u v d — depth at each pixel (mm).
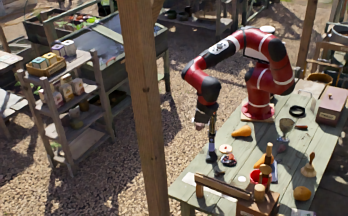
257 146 2126
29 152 3301
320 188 2801
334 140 2141
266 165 1571
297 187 1772
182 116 3657
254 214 1614
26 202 2810
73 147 3119
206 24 4922
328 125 2261
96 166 3107
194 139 3351
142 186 2896
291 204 1765
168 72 3901
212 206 1775
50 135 2859
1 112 3432
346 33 3341
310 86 2746
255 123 2308
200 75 1583
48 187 2931
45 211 2725
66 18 4108
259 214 1596
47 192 2881
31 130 3565
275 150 2091
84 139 3203
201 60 1648
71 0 6926
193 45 5041
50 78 2508
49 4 6753
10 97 3620
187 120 3601
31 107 2715
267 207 1606
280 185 1869
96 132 3279
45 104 2734
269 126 2285
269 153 1524
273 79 1956
